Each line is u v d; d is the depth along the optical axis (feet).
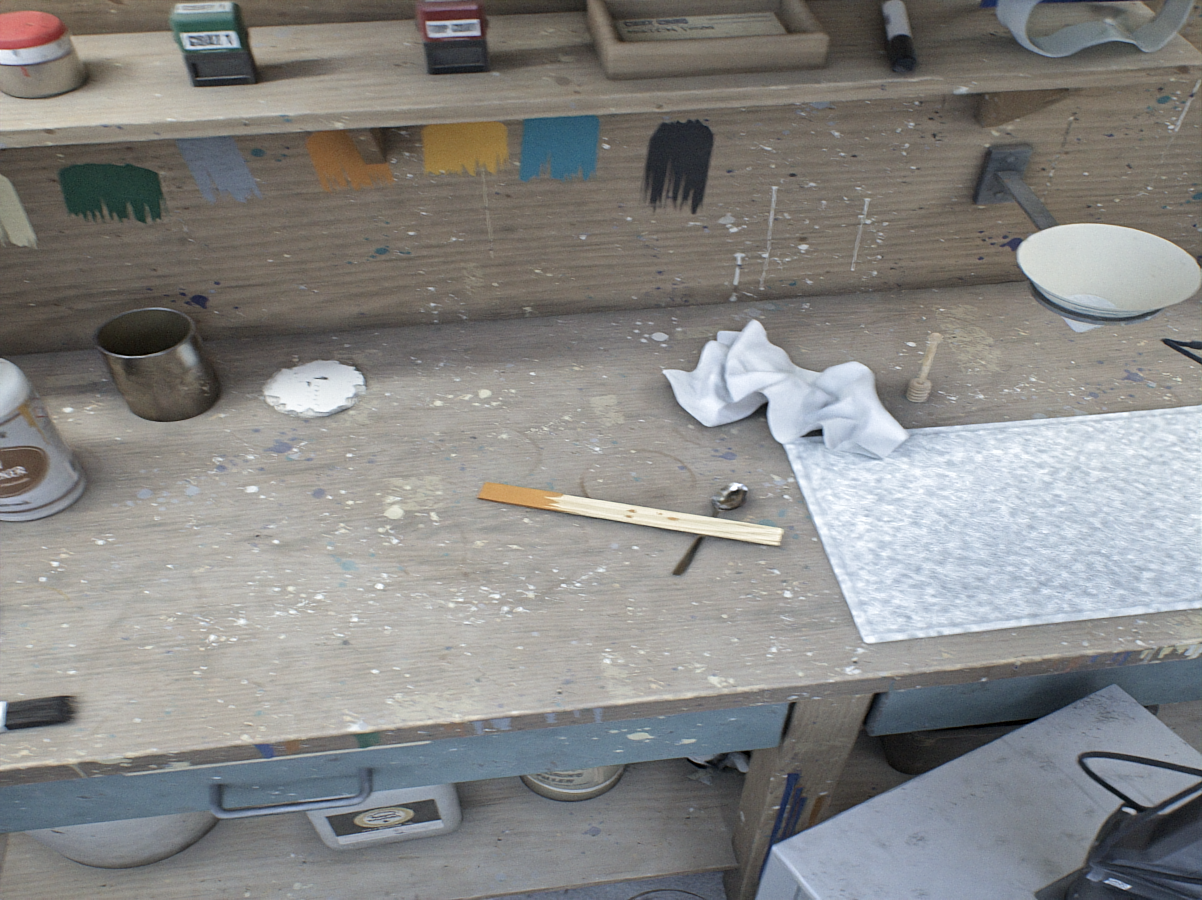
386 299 4.407
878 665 3.424
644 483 3.945
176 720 3.273
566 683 3.371
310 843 5.304
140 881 5.170
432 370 4.354
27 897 5.115
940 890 3.178
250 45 3.186
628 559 3.706
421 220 4.124
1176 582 3.641
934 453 4.043
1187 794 2.223
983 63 3.327
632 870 5.224
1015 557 3.709
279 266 4.210
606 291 4.521
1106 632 3.516
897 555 3.711
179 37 3.060
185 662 3.413
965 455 4.037
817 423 3.942
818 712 3.780
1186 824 2.393
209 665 3.406
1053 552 3.725
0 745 3.212
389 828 5.122
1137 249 3.805
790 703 3.645
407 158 3.905
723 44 3.188
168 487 3.915
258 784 3.614
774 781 4.225
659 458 4.031
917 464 4.004
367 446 4.062
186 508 3.847
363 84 3.209
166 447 4.051
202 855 5.259
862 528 3.792
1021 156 4.193
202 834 5.288
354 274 4.287
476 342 4.473
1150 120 4.183
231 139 3.757
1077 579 3.647
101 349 3.893
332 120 3.124
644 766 5.596
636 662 3.425
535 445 4.072
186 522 3.803
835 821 3.320
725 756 5.483
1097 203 4.479
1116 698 3.621
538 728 3.388
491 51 3.357
